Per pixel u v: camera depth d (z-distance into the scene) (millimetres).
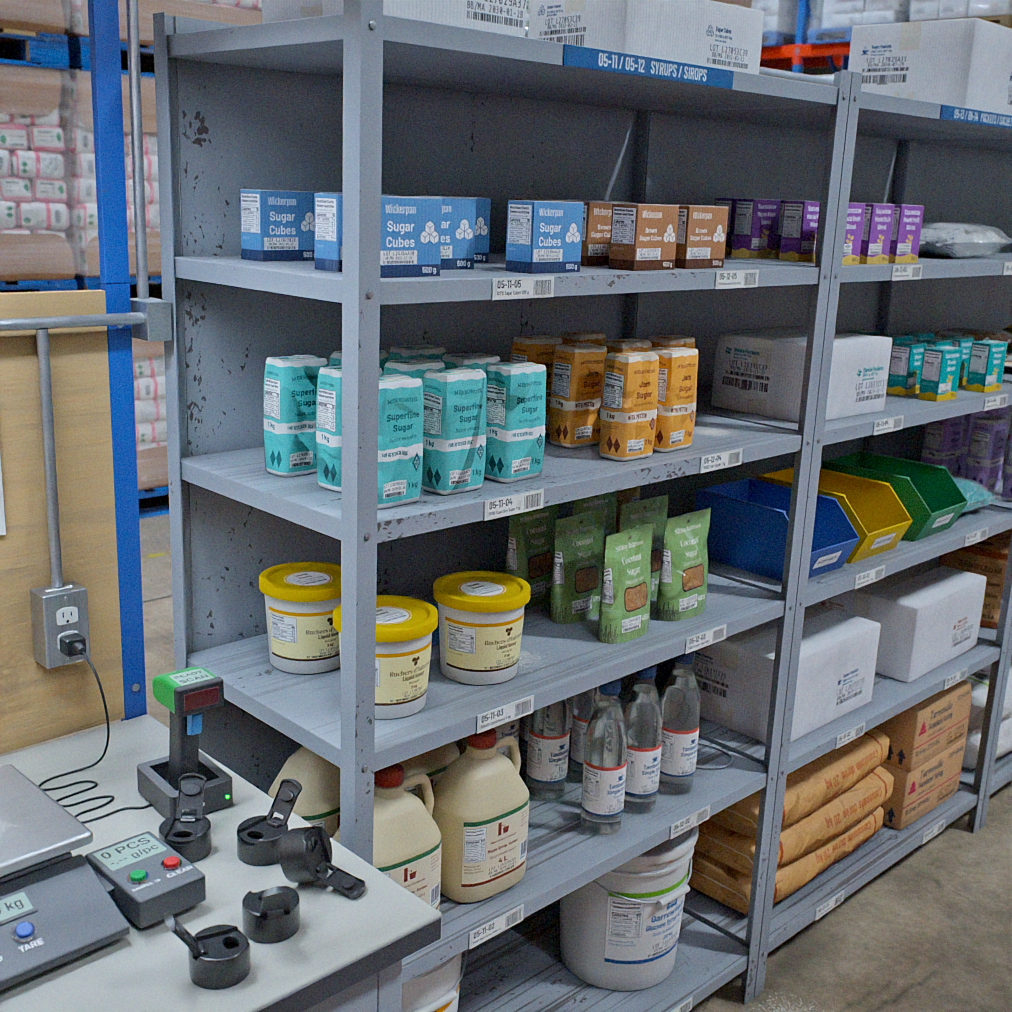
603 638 2144
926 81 2705
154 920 1419
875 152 3205
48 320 1718
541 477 1899
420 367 1813
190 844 1562
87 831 1450
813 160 3010
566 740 2328
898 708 2883
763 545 2546
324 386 1737
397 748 1728
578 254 1850
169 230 1817
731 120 2725
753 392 2517
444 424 1729
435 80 1986
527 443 1853
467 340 2320
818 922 2951
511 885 2048
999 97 2773
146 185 5850
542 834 2230
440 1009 2050
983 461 3340
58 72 5383
